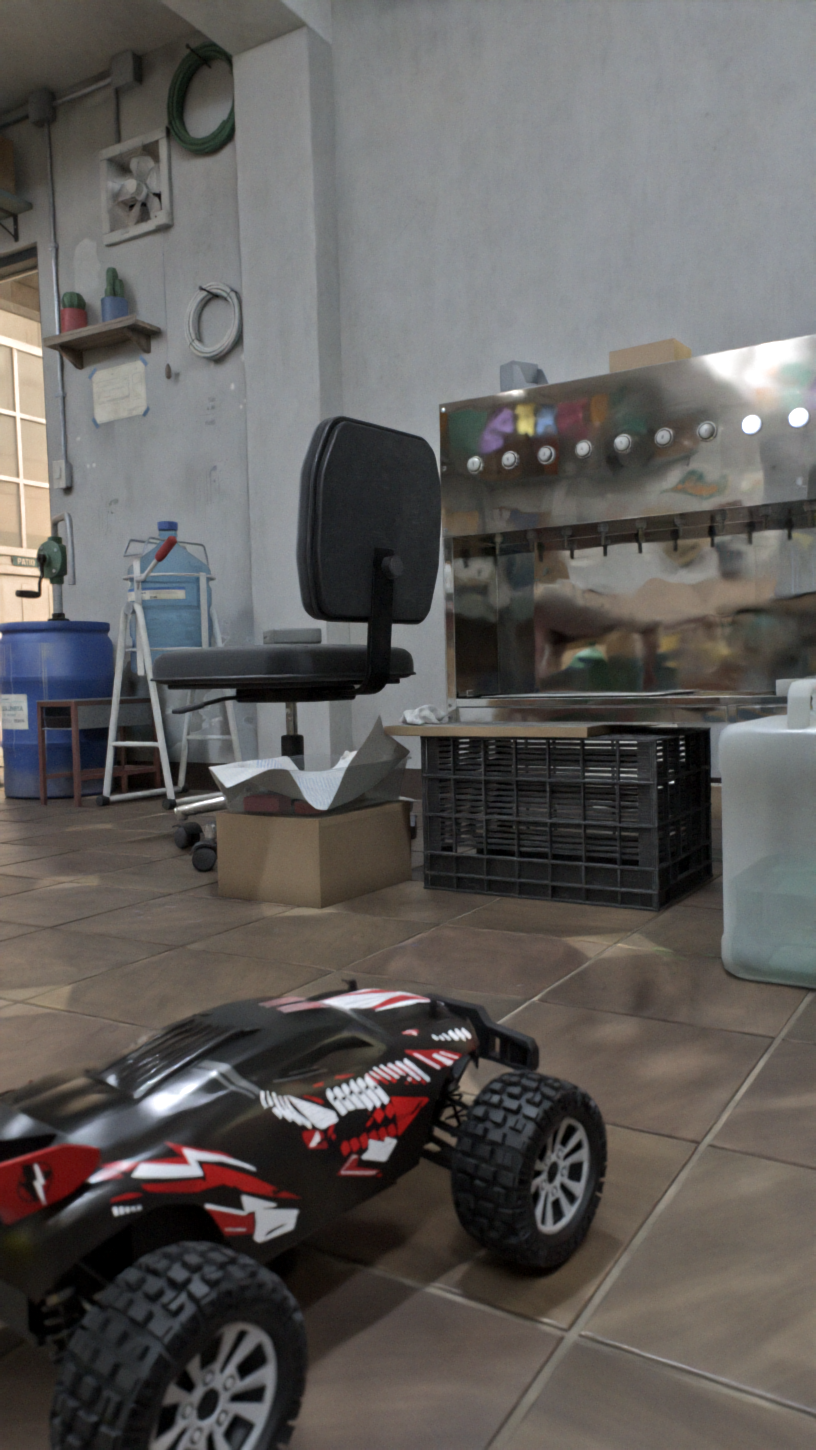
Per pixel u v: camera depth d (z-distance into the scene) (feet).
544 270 9.968
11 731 12.018
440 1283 2.300
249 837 6.225
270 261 11.078
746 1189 2.678
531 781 6.064
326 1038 2.276
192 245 12.161
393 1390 1.970
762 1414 1.896
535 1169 2.333
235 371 11.940
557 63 9.805
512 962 4.777
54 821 10.063
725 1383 1.979
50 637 11.888
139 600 10.964
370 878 6.364
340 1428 1.879
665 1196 2.665
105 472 13.080
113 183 12.801
